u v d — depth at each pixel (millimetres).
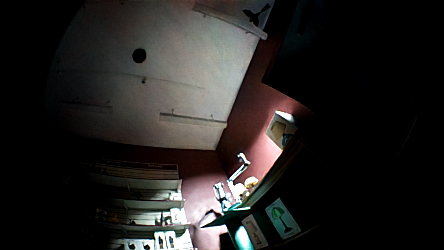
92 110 1187
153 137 2346
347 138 758
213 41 1810
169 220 1289
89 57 982
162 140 2477
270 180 916
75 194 622
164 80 1862
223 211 998
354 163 662
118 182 1245
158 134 2361
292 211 765
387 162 461
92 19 665
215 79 2225
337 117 3041
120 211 1009
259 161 1738
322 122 1001
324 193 846
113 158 1625
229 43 1923
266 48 1809
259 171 1705
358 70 2380
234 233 796
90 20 650
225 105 2627
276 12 1566
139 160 1925
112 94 1532
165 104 2100
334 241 353
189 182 2037
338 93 3139
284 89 3021
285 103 1444
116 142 1939
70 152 1013
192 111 2406
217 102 2514
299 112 1256
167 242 890
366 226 216
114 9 802
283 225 752
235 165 2276
